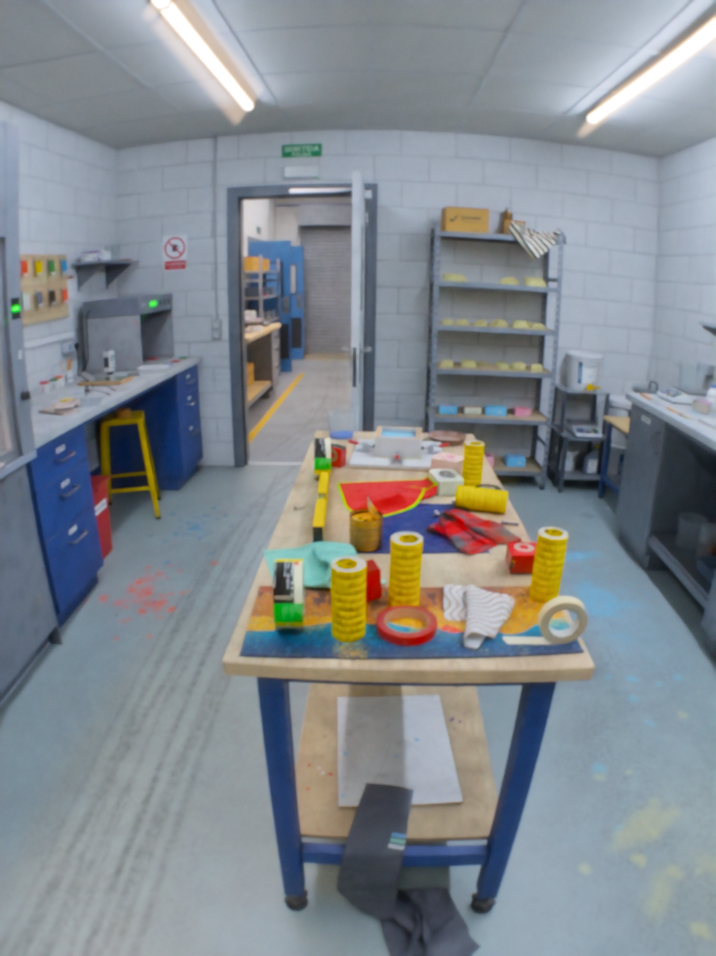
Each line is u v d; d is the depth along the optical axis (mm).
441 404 4234
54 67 2117
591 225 3944
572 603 946
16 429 1924
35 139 2771
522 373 3973
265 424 6028
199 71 2439
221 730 1924
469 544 1350
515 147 3777
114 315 3581
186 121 3349
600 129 3252
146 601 2722
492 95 2849
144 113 3049
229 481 4365
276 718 1029
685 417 2576
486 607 1051
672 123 2845
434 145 3807
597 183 3827
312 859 1195
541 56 2184
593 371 4033
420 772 1399
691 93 2324
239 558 3182
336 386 8103
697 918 1161
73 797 1558
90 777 1649
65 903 1203
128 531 3483
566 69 2301
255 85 2740
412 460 1929
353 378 3465
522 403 4441
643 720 1925
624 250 3990
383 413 4515
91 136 3386
